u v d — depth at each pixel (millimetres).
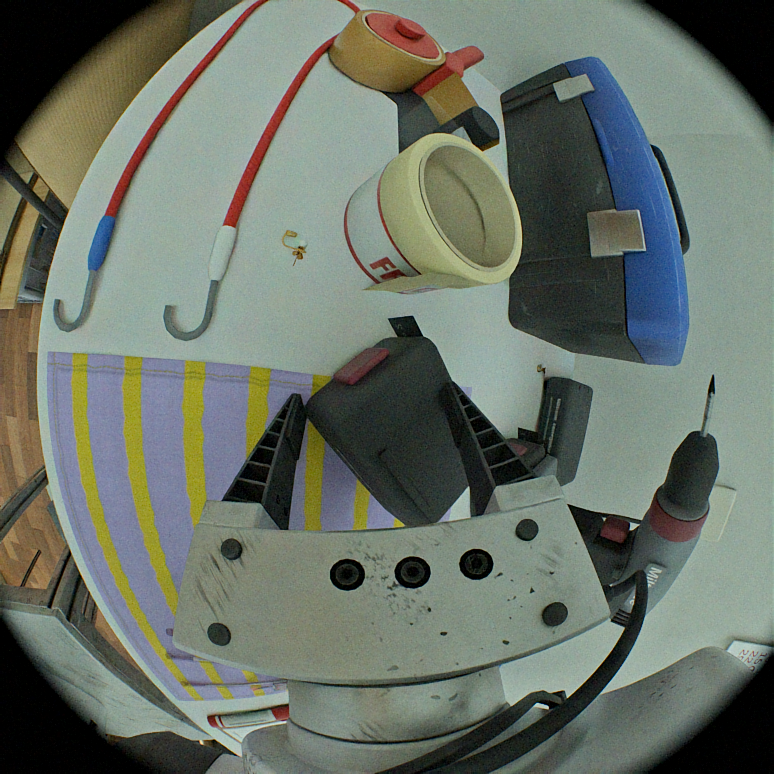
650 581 117
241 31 63
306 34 95
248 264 135
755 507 127
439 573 56
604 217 167
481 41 172
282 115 115
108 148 56
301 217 147
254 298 141
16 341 252
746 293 158
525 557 56
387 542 63
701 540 195
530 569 54
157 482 115
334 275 166
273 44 87
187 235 110
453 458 172
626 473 330
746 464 158
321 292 163
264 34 76
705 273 217
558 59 160
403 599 51
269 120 116
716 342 215
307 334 162
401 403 143
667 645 161
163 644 101
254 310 142
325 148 144
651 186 126
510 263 152
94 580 76
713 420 218
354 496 194
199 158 100
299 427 141
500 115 245
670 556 107
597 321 190
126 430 103
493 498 91
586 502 379
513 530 63
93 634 87
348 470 188
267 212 134
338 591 52
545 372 335
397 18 87
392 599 51
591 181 173
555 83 159
